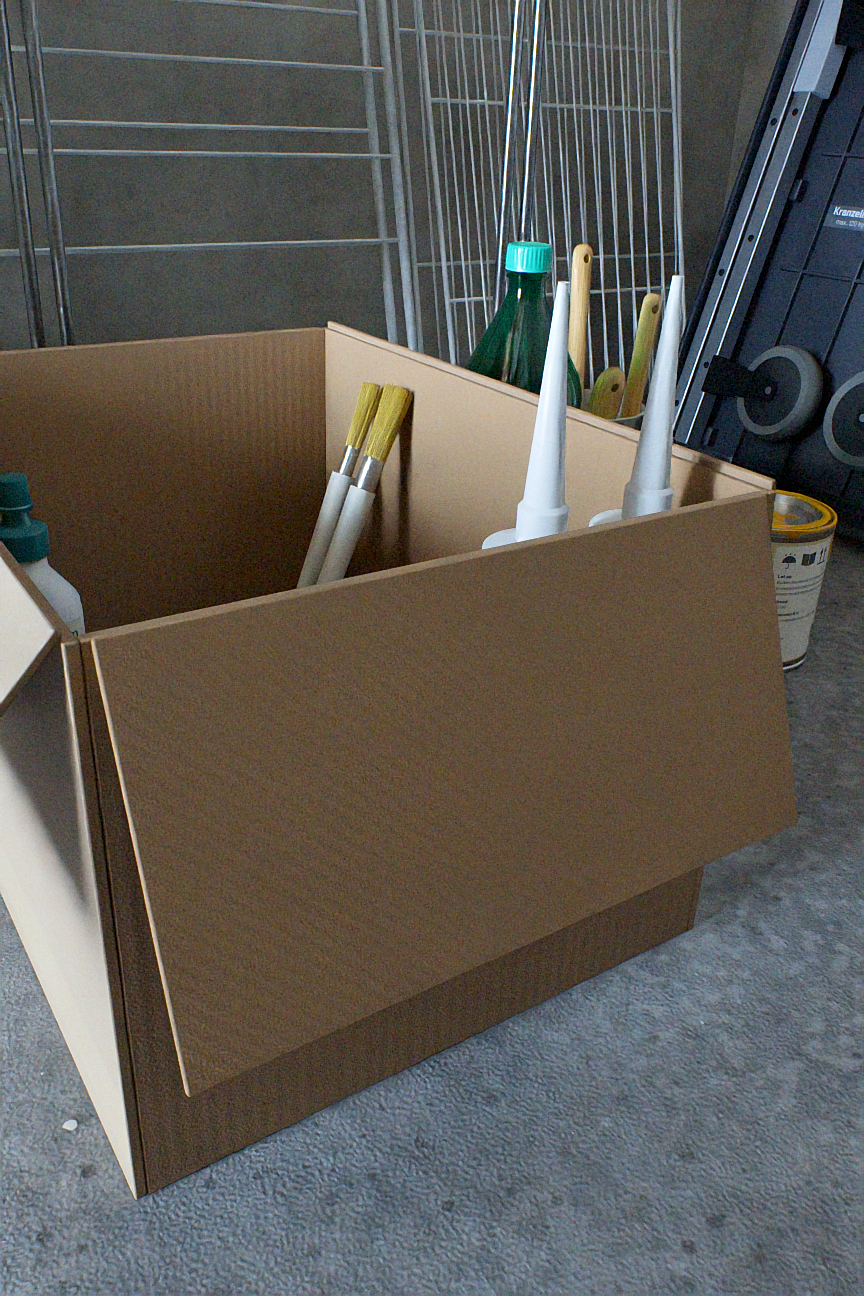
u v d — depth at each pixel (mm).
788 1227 412
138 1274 386
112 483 704
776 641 457
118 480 705
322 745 347
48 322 1141
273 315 1269
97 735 321
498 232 1009
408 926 369
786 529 771
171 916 324
